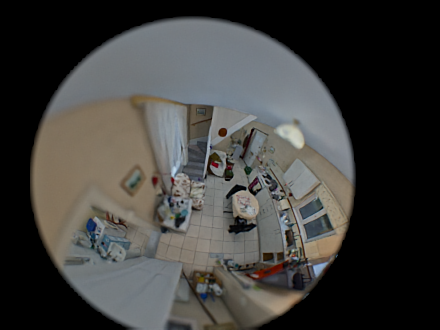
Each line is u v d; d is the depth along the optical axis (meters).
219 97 0.706
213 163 2.999
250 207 1.517
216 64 0.121
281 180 1.601
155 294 0.220
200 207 1.890
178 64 0.133
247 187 2.939
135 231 1.645
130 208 0.763
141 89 0.335
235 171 3.641
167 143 1.121
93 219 0.914
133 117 0.544
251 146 3.619
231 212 2.152
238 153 4.110
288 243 0.701
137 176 0.836
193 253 1.435
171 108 0.959
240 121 1.621
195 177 2.973
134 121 0.579
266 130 2.247
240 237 1.652
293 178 1.024
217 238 1.696
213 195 2.659
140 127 0.693
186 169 2.989
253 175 2.761
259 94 0.270
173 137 1.319
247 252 1.315
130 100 0.408
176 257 1.340
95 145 0.290
